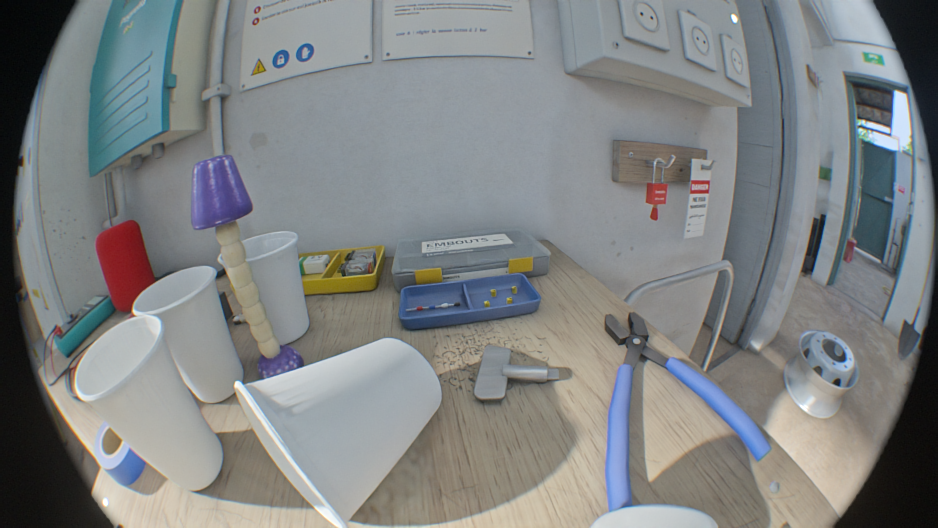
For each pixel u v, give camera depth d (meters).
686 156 0.430
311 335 0.224
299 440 0.066
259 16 0.252
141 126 0.173
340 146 0.350
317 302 0.281
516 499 0.095
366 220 0.388
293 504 0.078
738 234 1.069
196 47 0.213
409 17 0.307
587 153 0.416
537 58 0.358
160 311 0.090
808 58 0.454
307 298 0.289
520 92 0.370
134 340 0.072
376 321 0.250
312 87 0.315
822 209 1.357
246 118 0.304
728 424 0.097
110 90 0.120
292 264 0.206
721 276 1.200
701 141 0.451
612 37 0.261
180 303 0.103
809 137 0.574
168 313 0.096
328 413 0.082
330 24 0.287
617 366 0.176
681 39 0.271
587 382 0.166
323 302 0.281
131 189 0.262
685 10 0.256
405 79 0.338
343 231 0.386
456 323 0.239
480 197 0.408
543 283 0.307
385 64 0.326
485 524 0.083
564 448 0.121
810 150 0.590
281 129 0.323
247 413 0.091
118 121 0.148
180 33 0.166
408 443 0.107
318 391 0.089
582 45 0.303
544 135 0.396
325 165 0.353
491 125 0.379
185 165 0.294
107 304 0.162
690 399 0.129
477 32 0.330
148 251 0.307
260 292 0.181
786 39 0.489
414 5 0.302
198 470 0.060
